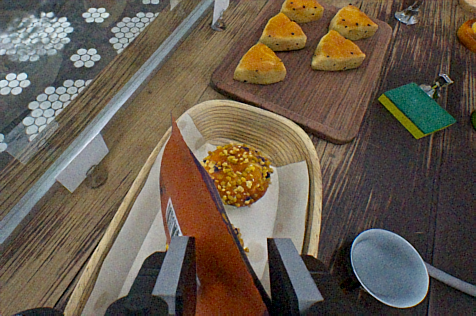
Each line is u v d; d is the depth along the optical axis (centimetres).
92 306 29.6
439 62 57.3
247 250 31.8
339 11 57.9
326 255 37.6
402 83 54.1
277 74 49.6
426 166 44.8
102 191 41.8
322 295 7.7
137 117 49.0
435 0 68.6
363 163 44.9
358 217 40.3
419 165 44.9
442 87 53.7
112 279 31.7
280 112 47.8
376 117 49.7
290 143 41.1
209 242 10.5
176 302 7.1
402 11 64.1
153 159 37.1
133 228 34.0
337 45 51.6
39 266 36.4
